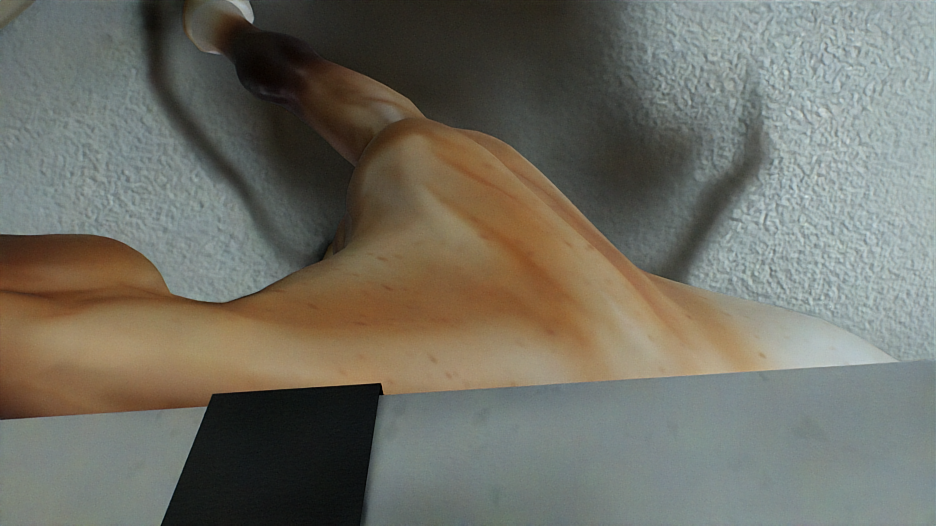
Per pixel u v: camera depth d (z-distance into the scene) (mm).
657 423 140
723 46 324
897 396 142
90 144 309
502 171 220
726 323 223
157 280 182
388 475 135
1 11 292
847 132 331
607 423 141
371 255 205
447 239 209
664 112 325
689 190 329
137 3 305
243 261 318
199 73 309
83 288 175
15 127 307
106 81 307
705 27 322
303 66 257
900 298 341
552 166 324
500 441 139
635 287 214
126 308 171
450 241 209
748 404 143
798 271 336
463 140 223
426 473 134
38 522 131
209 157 313
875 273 339
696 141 326
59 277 176
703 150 328
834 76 328
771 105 328
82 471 140
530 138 322
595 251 214
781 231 334
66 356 165
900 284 340
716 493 127
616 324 205
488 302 201
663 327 209
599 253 214
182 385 166
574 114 322
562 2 316
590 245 215
